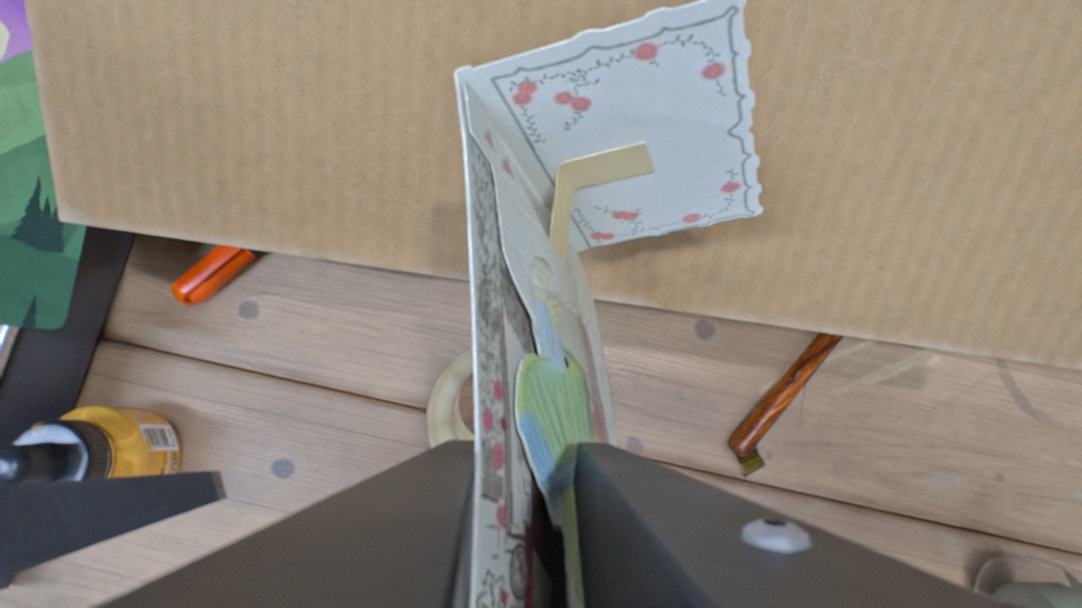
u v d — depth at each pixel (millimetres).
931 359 356
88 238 320
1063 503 342
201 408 342
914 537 337
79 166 233
